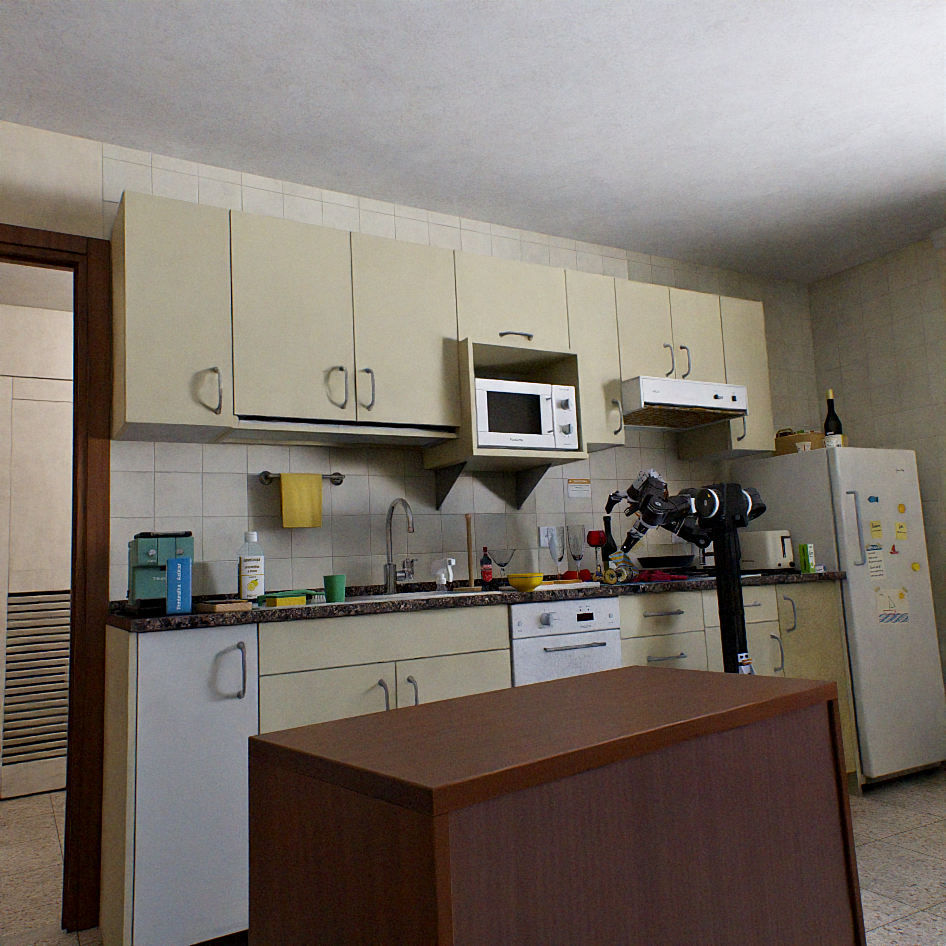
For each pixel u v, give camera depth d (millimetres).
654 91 2565
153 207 2442
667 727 996
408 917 779
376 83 2450
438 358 2866
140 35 2204
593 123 2727
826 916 1184
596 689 1298
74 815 2430
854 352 4217
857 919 1228
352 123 2657
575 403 3097
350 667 2305
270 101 2518
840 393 4281
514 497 3346
